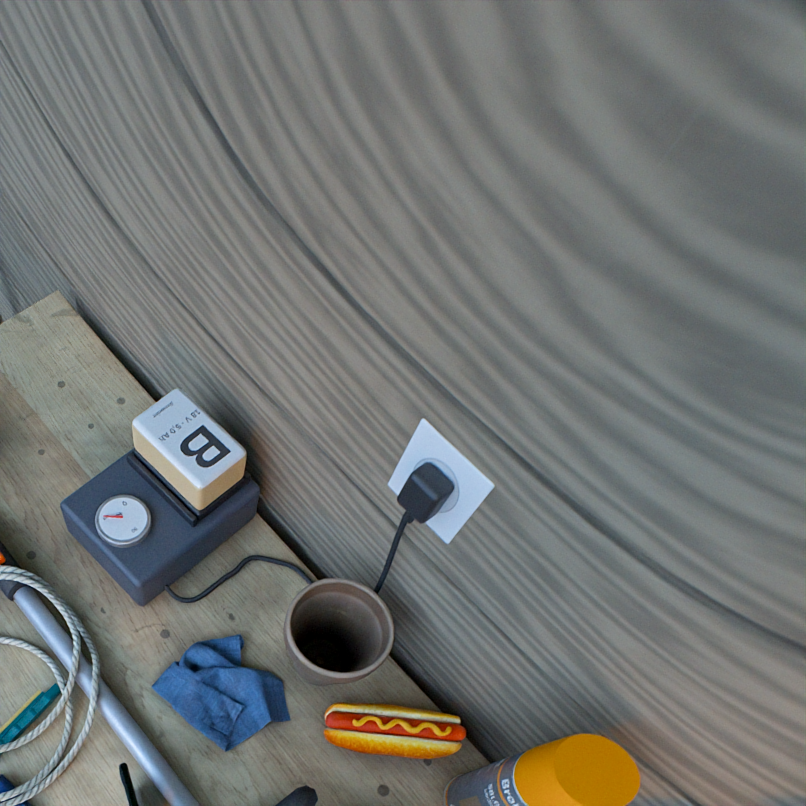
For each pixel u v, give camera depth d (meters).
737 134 0.324
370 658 0.630
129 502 0.688
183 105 0.539
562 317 0.378
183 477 0.642
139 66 0.566
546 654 0.533
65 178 0.739
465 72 0.377
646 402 0.371
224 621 0.721
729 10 0.320
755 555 0.381
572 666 0.518
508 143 0.370
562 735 0.582
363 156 0.429
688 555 0.399
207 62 0.505
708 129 0.328
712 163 0.329
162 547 0.681
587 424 0.395
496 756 0.695
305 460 0.649
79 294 0.867
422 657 0.694
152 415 0.656
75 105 0.663
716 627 0.416
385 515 0.602
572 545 0.449
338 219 0.459
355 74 0.419
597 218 0.354
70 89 0.659
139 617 0.722
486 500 0.484
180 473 0.642
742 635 0.410
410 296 0.440
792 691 0.416
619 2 0.337
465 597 0.577
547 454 0.423
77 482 0.774
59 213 0.790
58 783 0.664
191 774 0.668
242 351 0.627
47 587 0.703
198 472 0.636
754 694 0.430
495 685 0.617
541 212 0.368
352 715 0.639
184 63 0.524
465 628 0.600
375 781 0.667
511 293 0.391
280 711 0.685
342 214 0.454
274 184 0.491
